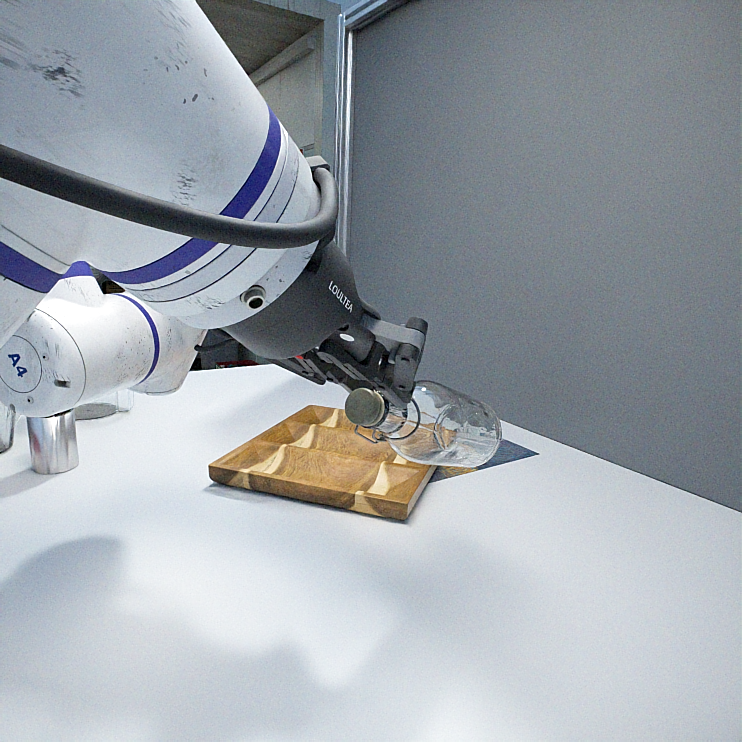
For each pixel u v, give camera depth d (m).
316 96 3.052
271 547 0.609
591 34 0.856
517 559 0.605
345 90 1.436
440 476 0.819
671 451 0.813
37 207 0.155
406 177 1.299
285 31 3.112
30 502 0.682
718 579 0.575
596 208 0.882
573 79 0.893
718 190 0.722
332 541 0.628
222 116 0.182
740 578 0.578
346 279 0.281
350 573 0.567
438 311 1.245
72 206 0.164
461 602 0.526
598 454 0.922
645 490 0.796
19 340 0.442
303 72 3.167
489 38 1.038
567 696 0.415
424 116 1.222
